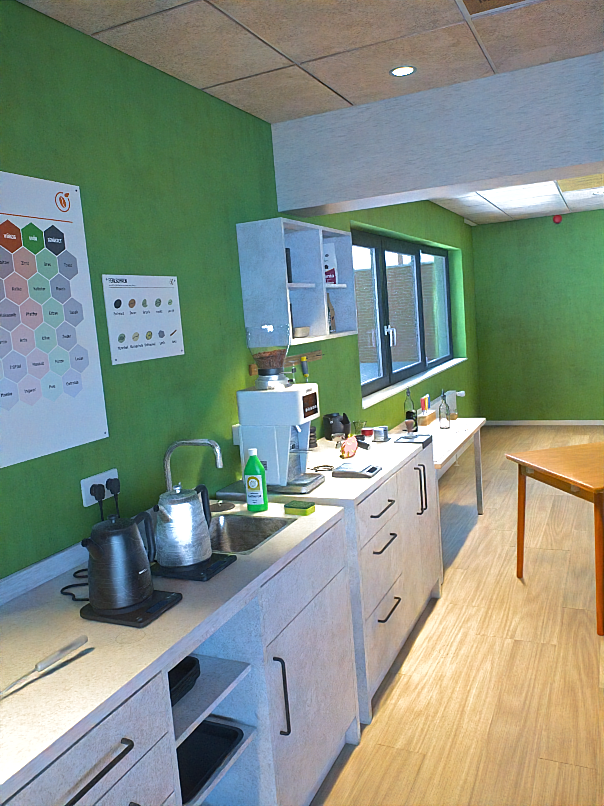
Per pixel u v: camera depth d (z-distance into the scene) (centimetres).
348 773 230.3
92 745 121.6
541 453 367.7
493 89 276.1
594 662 286.7
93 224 209.3
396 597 285.9
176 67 238.9
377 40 229.3
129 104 226.1
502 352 826.0
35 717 121.0
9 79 181.0
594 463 337.3
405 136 294.1
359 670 254.4
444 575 391.0
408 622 305.3
